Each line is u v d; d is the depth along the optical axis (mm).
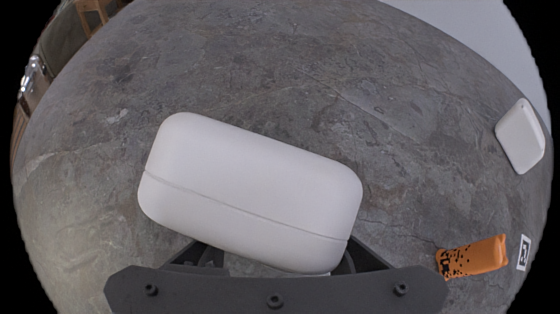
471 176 285
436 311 53
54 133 262
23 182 217
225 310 58
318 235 93
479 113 346
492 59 434
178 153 92
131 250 213
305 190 94
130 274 64
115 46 348
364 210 254
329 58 355
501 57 408
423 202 262
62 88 301
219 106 298
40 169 234
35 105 799
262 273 218
